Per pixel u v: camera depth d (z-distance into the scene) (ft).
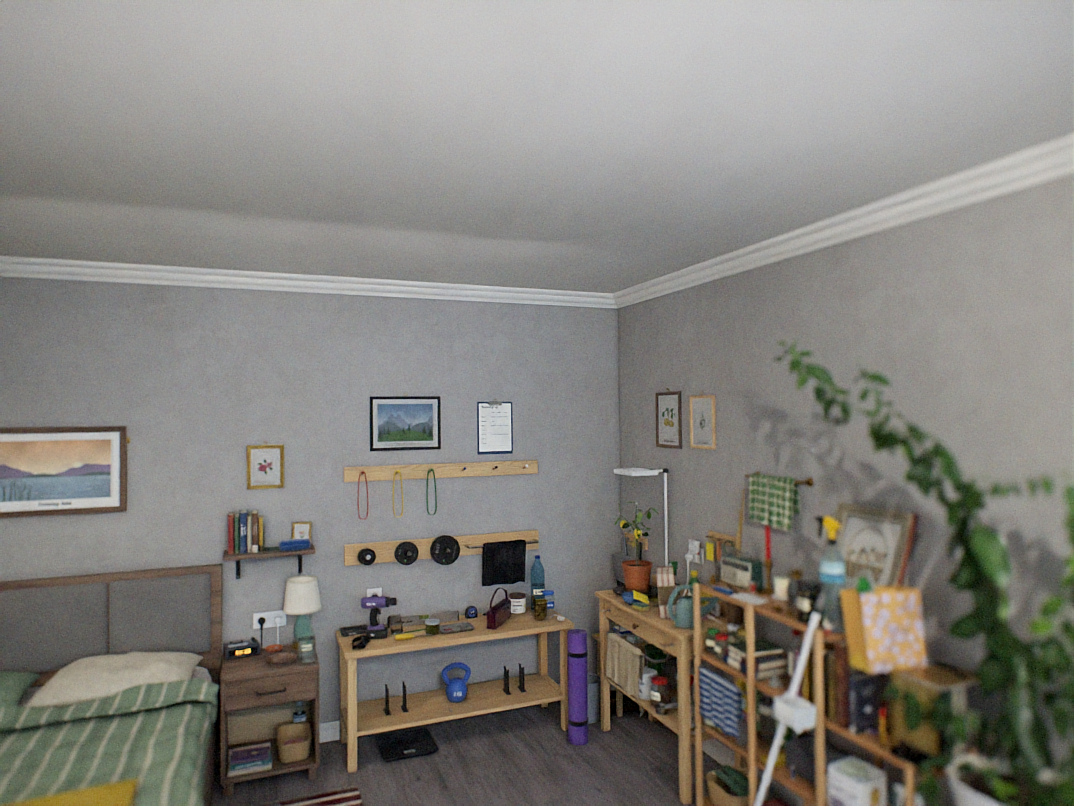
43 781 8.000
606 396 15.325
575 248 10.935
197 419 12.299
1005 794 6.340
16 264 11.228
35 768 8.323
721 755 11.965
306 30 4.663
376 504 13.425
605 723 13.256
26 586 11.197
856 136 6.566
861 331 9.229
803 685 8.597
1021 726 6.295
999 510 7.516
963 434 7.898
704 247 10.954
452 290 13.915
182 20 4.531
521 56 5.032
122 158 6.938
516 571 14.125
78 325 11.660
